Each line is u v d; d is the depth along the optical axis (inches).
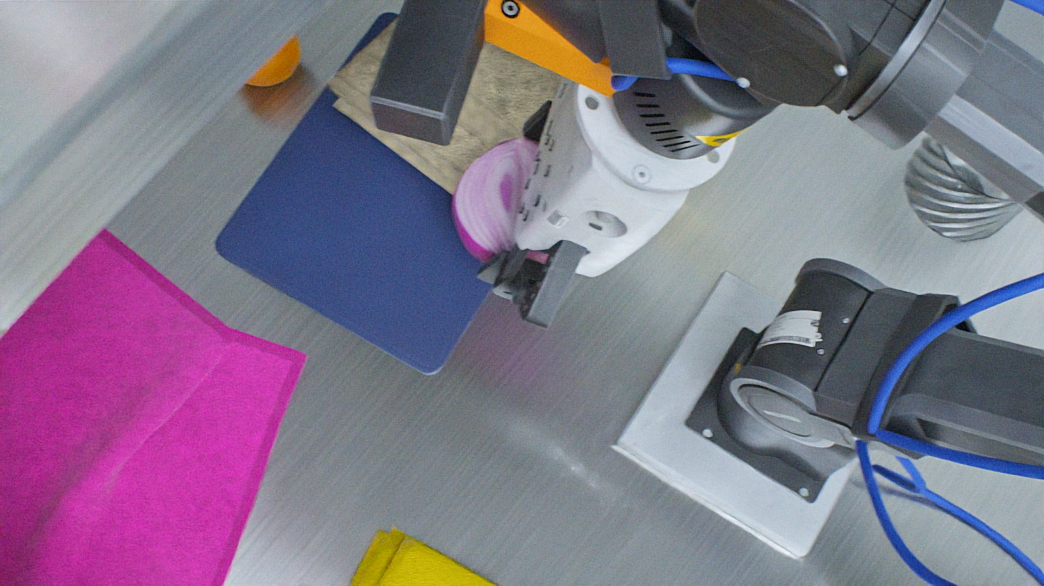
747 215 30.88
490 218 24.66
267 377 28.78
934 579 18.18
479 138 30.54
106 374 28.61
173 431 28.20
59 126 6.32
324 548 27.48
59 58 6.46
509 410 28.83
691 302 29.98
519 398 28.94
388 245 30.00
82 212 6.96
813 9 13.25
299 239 29.97
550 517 27.96
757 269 30.36
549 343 29.46
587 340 29.52
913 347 17.71
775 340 23.29
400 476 28.16
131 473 27.78
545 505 28.05
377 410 28.70
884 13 13.63
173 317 29.16
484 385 29.02
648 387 29.16
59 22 6.54
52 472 27.69
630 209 18.99
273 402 28.56
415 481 28.13
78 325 29.03
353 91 30.89
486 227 24.60
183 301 29.32
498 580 27.39
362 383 28.92
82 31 6.53
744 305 29.40
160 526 27.39
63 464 27.72
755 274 30.31
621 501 28.15
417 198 30.48
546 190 20.38
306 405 28.67
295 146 30.88
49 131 6.30
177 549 27.22
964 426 20.36
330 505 27.84
